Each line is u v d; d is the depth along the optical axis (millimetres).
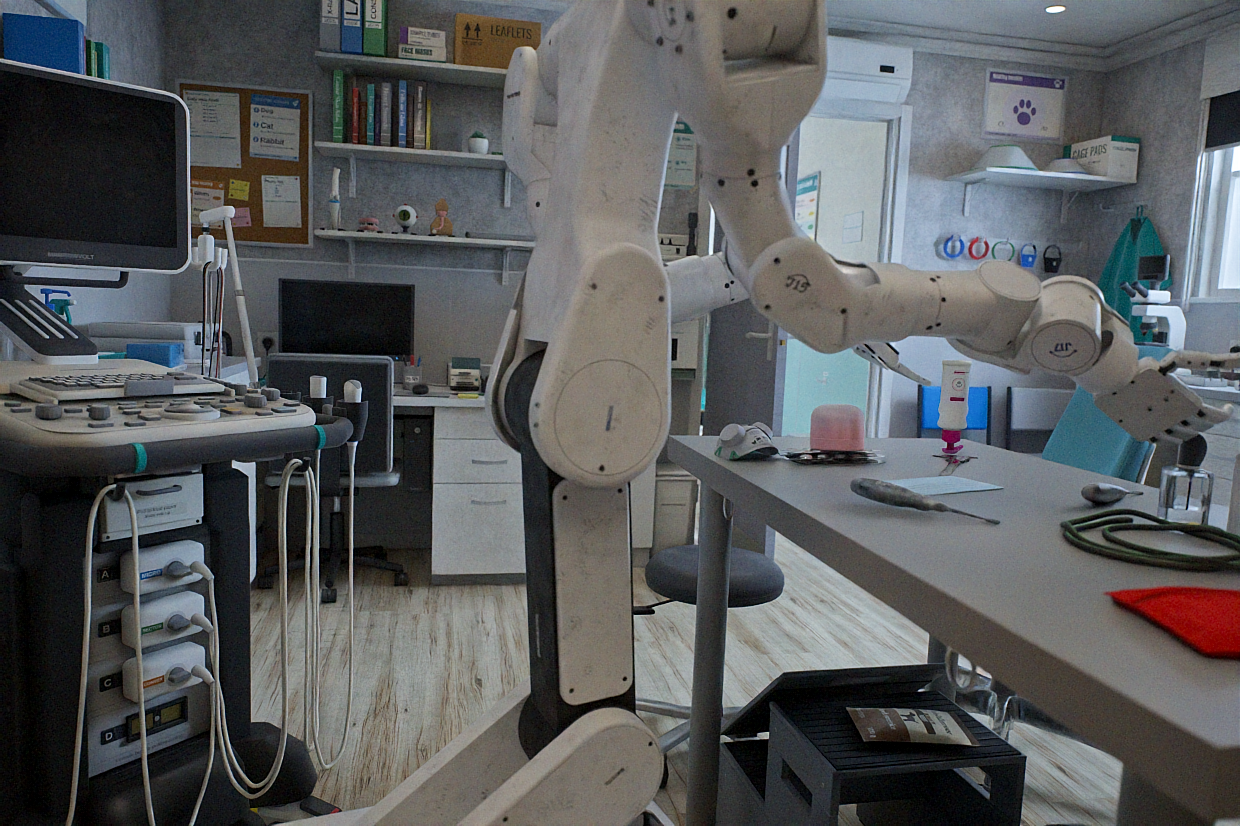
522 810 988
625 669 1067
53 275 2555
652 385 978
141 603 1461
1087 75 4408
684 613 3278
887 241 4296
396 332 3710
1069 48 4260
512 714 1138
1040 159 4409
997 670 726
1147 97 4169
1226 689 609
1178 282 3975
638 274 955
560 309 984
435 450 3365
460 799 1123
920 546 966
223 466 1572
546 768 1000
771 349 3355
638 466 982
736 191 877
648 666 2773
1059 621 737
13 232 1450
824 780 1406
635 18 925
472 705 2452
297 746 1672
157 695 1462
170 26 3563
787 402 6017
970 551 953
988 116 4322
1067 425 2382
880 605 3466
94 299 2864
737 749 1846
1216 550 1004
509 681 2619
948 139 4297
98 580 1414
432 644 2879
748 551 2287
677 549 2275
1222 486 3182
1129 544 986
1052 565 911
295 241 3741
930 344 4399
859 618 3303
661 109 991
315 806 1662
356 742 2219
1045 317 1005
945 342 4414
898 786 1686
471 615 3163
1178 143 3989
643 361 970
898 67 3993
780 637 3073
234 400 1507
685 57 818
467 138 3844
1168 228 4035
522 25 3610
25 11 2366
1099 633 711
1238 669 647
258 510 3639
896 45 3993
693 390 4170
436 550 3410
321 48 3420
